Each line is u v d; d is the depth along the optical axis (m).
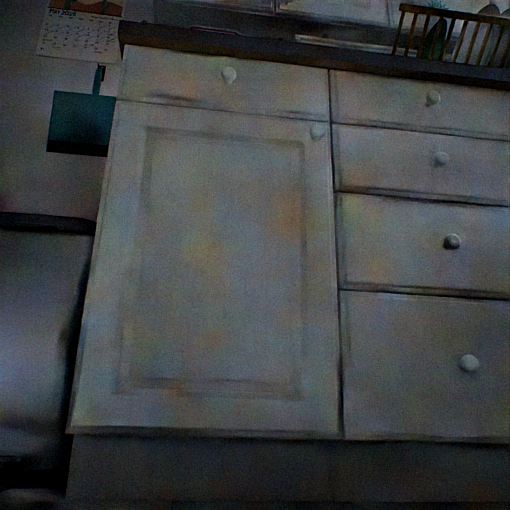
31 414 1.000
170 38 1.008
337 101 1.037
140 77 0.985
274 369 0.813
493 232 0.975
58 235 1.145
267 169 0.951
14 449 0.972
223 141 0.967
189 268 0.854
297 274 0.886
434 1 1.623
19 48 1.700
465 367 0.835
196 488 0.808
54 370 1.037
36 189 1.521
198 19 1.539
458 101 1.086
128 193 0.889
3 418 0.989
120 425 0.747
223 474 0.822
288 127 0.994
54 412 1.009
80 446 0.805
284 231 0.908
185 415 0.766
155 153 0.927
